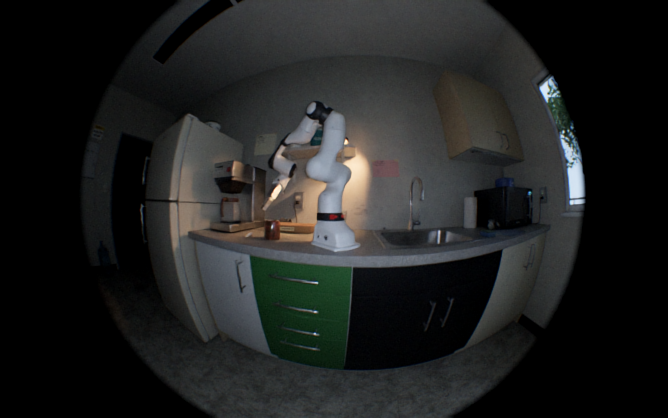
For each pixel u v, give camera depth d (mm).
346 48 1111
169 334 359
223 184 824
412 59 1105
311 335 543
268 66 1305
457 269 468
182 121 585
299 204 1145
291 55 1187
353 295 530
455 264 472
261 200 1103
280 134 1254
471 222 836
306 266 564
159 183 597
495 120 655
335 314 535
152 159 658
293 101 1259
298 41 994
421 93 1084
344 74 1203
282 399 266
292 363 601
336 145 677
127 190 4203
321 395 338
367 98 1157
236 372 379
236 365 443
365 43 1016
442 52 845
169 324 461
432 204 1040
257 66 1265
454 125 864
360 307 522
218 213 963
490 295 408
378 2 469
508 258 405
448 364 366
